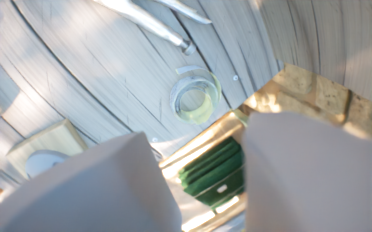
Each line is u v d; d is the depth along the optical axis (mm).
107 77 148
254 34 180
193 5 140
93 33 121
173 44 156
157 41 149
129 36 136
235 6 153
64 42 112
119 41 135
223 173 678
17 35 82
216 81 190
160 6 131
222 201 861
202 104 205
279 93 382
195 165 753
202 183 669
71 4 97
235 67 196
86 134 167
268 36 187
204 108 198
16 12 69
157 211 52
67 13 100
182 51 155
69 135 142
